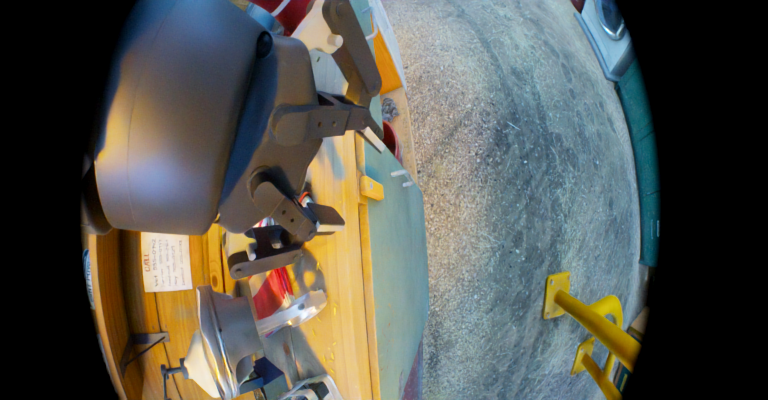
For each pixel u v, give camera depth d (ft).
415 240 2.080
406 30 3.823
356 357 0.668
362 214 0.947
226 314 0.300
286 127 0.201
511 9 2.289
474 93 2.992
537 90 2.201
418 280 2.070
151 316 0.477
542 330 1.912
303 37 0.187
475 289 2.815
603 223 1.125
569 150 1.811
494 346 2.454
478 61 2.918
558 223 1.980
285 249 0.364
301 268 0.841
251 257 0.278
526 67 2.303
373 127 0.413
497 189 2.739
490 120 2.829
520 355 2.100
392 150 3.302
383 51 2.468
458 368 2.753
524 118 2.431
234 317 0.315
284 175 0.268
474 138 2.997
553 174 2.078
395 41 3.382
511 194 2.588
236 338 0.291
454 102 3.210
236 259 0.257
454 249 3.081
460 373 2.714
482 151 2.912
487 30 2.746
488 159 2.847
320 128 0.257
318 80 0.891
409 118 3.548
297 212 0.308
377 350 0.857
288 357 0.888
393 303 1.160
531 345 2.000
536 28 1.953
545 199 2.182
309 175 0.851
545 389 1.474
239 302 0.356
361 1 1.303
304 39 0.190
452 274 3.064
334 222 0.476
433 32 3.455
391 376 1.000
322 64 0.893
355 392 0.651
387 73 2.948
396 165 1.599
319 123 0.259
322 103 0.307
